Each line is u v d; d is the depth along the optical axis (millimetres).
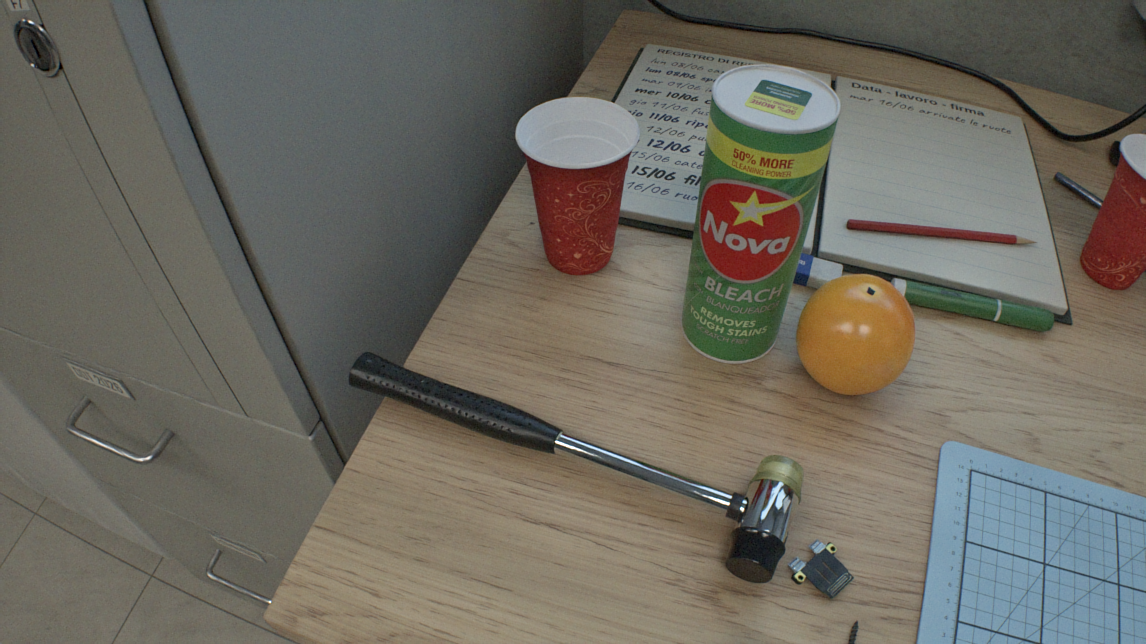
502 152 697
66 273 424
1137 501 388
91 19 251
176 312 409
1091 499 392
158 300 406
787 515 371
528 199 582
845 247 524
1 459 1088
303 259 420
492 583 375
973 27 716
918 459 419
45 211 375
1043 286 497
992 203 561
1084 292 510
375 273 511
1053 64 710
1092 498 392
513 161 734
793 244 396
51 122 310
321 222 429
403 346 584
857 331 400
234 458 564
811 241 529
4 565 1116
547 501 407
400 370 448
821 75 692
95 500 978
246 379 444
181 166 309
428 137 539
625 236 551
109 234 369
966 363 466
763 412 444
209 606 1093
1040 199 566
